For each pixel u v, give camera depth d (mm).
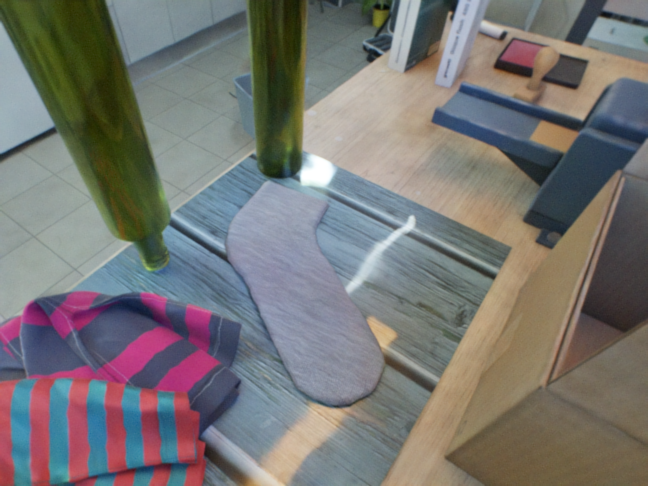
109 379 306
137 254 435
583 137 379
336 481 304
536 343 240
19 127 1924
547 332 231
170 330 362
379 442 321
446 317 392
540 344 231
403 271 426
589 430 194
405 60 672
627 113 367
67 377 309
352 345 364
